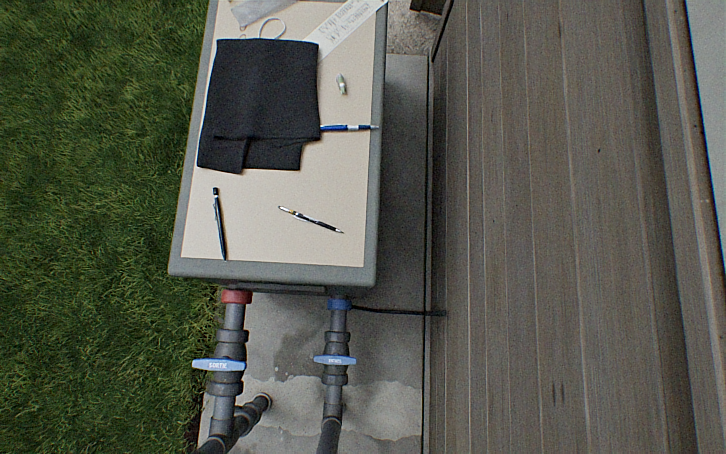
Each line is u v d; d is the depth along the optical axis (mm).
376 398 1385
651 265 381
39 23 1713
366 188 795
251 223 777
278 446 1353
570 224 529
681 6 333
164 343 1435
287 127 812
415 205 1539
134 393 1398
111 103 1636
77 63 1665
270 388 1389
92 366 1416
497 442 744
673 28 330
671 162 322
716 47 295
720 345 275
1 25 1709
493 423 769
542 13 648
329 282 760
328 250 767
